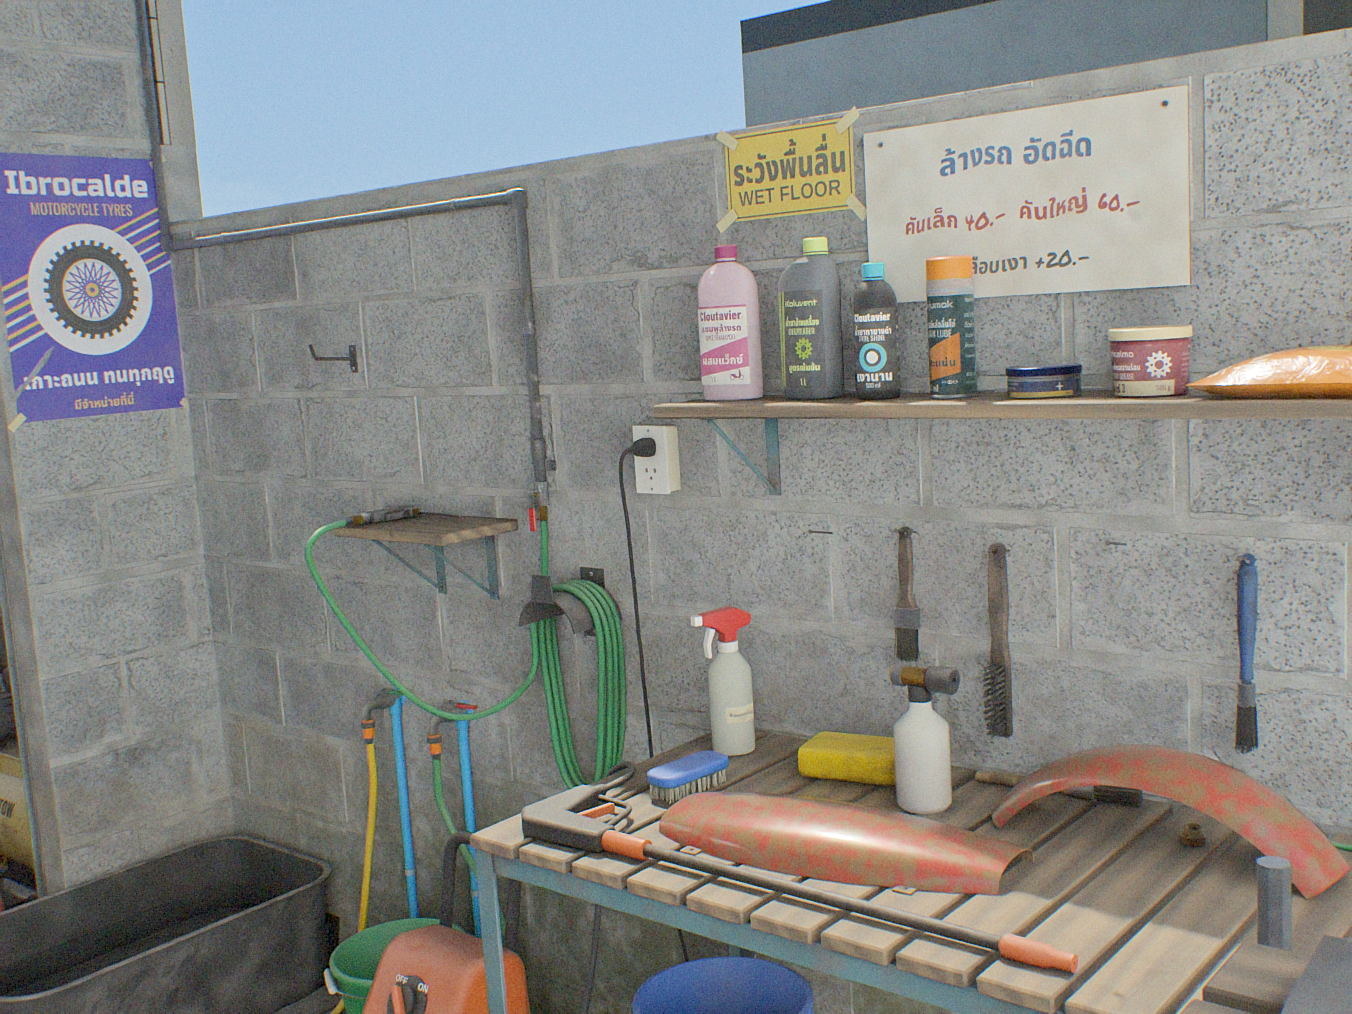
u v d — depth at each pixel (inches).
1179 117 73.45
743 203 92.24
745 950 99.84
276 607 133.28
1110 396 73.56
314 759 132.85
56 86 126.83
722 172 93.14
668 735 103.35
